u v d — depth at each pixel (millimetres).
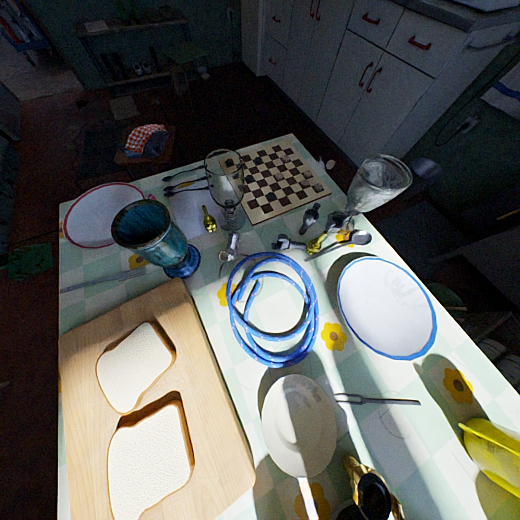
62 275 347
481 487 236
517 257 820
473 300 1097
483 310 1072
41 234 1237
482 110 1053
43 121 1784
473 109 1082
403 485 235
